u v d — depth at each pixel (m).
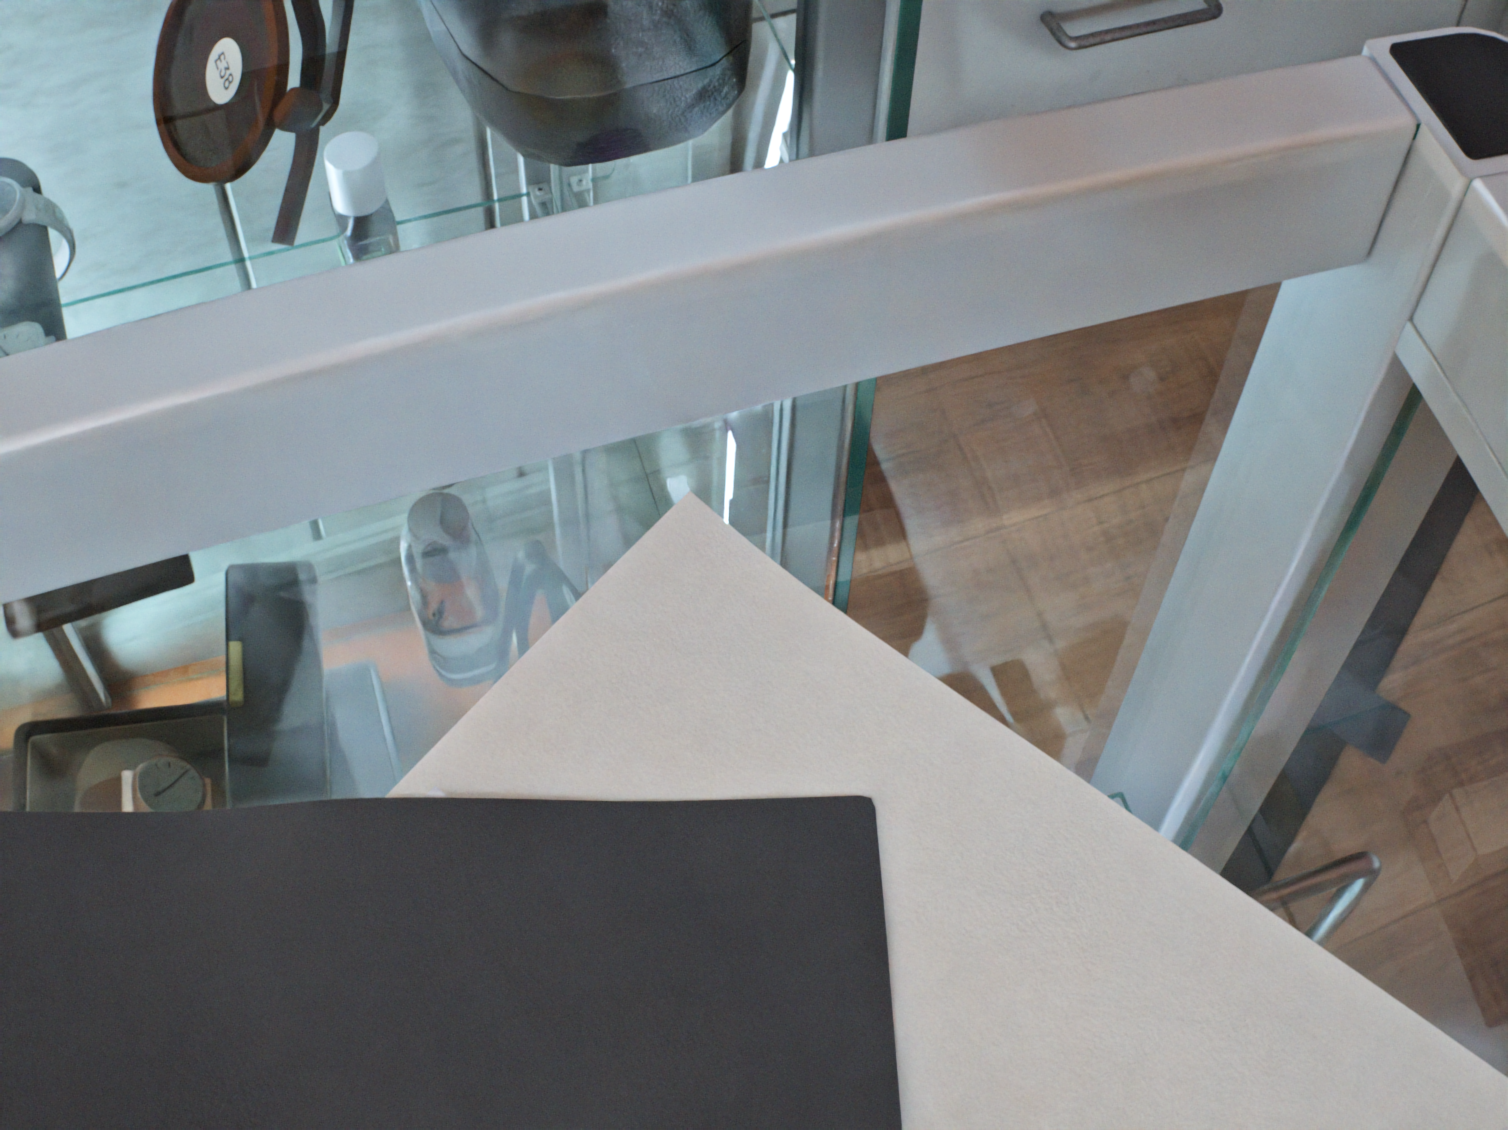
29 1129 0.231
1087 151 0.332
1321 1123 0.238
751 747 0.267
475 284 0.312
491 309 0.310
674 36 0.386
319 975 0.245
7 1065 0.238
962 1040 0.244
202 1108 0.234
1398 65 0.351
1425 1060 0.243
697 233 0.319
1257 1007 0.247
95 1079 0.235
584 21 0.377
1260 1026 0.246
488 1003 0.245
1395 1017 0.246
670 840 0.259
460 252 0.316
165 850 0.256
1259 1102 0.240
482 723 0.265
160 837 0.257
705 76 0.400
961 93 1.310
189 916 0.250
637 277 0.314
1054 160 0.331
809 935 0.252
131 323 0.308
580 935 0.250
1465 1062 0.243
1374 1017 0.246
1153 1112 0.239
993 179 0.328
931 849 0.259
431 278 0.313
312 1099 0.237
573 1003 0.245
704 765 0.266
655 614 0.276
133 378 0.301
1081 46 1.257
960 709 0.271
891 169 0.328
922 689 0.273
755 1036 0.243
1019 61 1.303
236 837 0.256
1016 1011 0.247
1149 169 0.331
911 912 0.254
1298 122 0.339
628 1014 0.245
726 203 0.323
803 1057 0.242
